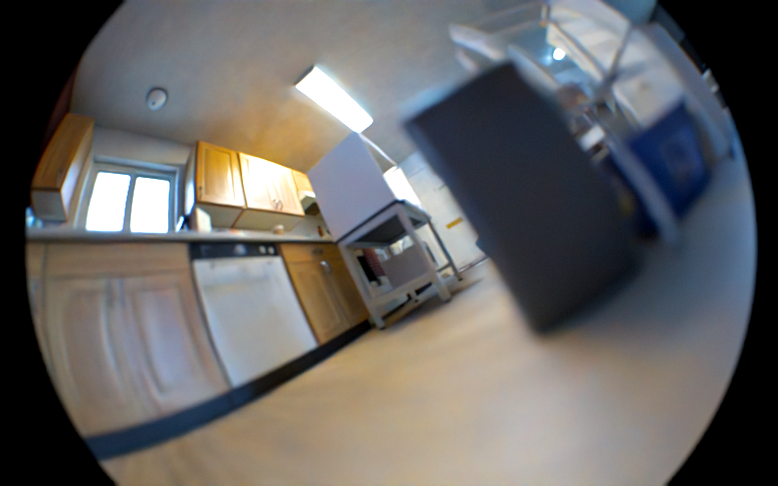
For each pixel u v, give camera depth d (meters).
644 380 0.081
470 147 0.370
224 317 0.788
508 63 0.316
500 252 0.363
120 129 0.615
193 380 0.498
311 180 1.739
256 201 1.668
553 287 0.317
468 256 3.593
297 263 1.411
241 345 0.790
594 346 0.199
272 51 1.135
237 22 0.692
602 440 0.068
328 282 1.590
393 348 0.845
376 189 1.476
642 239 0.307
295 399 0.608
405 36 1.511
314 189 1.722
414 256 1.718
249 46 0.966
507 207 0.353
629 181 0.285
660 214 0.181
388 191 1.439
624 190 0.319
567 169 0.298
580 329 0.261
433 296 1.997
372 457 0.216
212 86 1.085
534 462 0.101
